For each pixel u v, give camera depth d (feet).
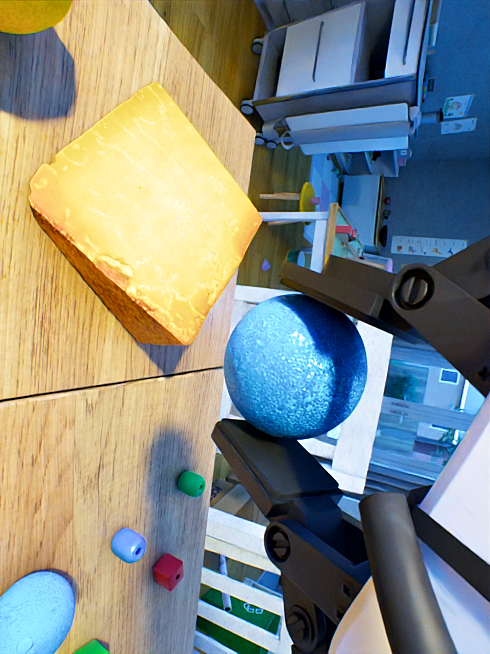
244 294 2.593
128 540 0.889
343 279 0.301
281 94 4.907
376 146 5.217
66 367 0.718
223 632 6.478
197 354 1.176
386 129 4.659
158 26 0.767
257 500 0.295
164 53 0.800
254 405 0.325
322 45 4.630
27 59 0.534
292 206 8.078
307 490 0.308
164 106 0.802
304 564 0.247
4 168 0.533
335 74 4.507
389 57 4.155
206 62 4.410
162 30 0.780
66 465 0.746
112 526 0.906
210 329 1.226
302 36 4.798
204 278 0.863
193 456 1.249
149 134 0.766
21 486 0.648
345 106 4.836
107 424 0.850
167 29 0.794
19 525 0.651
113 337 0.830
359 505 0.180
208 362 1.247
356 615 0.185
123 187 0.711
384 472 12.171
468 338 0.187
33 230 0.601
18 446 0.634
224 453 0.350
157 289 0.762
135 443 0.955
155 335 0.828
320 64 4.627
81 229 0.642
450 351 0.195
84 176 0.646
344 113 4.576
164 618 1.219
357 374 0.320
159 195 0.779
